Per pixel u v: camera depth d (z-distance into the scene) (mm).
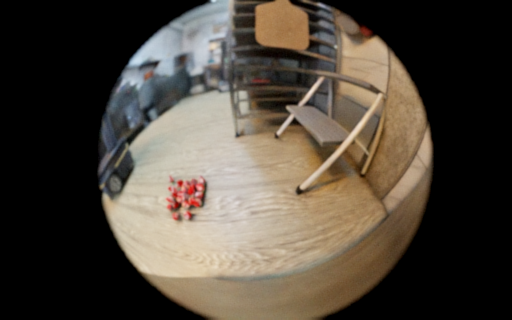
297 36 330
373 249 81
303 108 545
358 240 256
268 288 101
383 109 230
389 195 303
